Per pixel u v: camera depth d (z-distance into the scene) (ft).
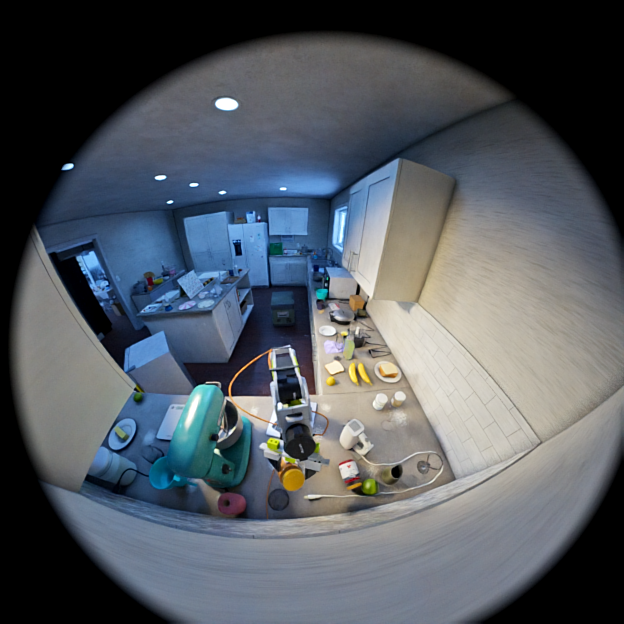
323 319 5.449
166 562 0.193
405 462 2.300
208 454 1.426
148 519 0.542
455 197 1.871
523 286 1.245
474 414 1.910
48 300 0.427
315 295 6.924
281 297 10.177
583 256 0.610
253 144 2.806
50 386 0.444
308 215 13.123
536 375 1.151
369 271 3.190
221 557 0.316
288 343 9.085
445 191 1.891
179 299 6.263
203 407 1.611
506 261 1.391
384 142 2.534
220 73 0.680
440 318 2.650
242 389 6.576
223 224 11.079
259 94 1.191
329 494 1.943
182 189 5.593
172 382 4.481
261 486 1.938
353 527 0.717
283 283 15.258
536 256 1.040
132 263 7.812
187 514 1.181
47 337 0.438
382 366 3.744
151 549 0.230
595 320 0.600
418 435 2.657
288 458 1.276
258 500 1.789
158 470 1.567
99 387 0.834
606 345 0.521
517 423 1.291
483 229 1.589
